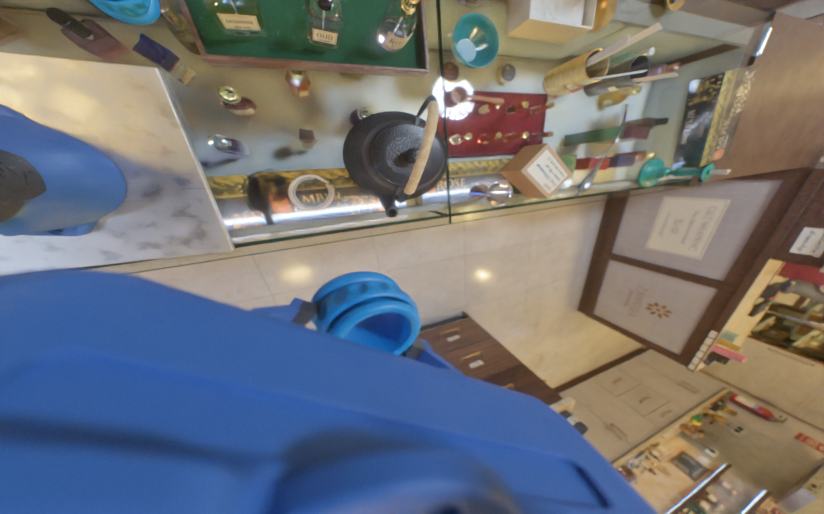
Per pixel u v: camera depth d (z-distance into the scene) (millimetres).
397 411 67
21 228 236
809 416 2818
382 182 350
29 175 213
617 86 462
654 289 1853
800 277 1406
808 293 1971
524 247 1874
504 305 2080
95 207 287
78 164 260
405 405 71
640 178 684
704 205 1483
